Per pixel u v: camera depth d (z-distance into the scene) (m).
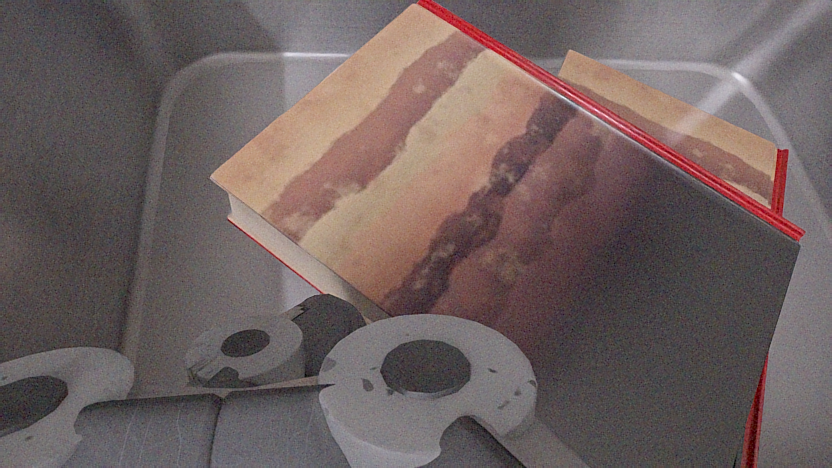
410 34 0.230
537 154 0.208
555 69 0.339
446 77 0.221
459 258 0.181
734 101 0.350
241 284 0.239
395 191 0.190
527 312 0.175
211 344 0.104
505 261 0.183
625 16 0.314
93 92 0.208
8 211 0.153
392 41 0.226
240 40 0.295
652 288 0.186
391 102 0.210
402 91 0.213
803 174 0.324
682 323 0.181
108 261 0.211
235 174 0.183
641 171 0.212
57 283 0.175
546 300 0.178
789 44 0.326
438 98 0.214
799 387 0.257
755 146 0.280
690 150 0.272
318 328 0.114
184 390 0.052
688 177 0.214
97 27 0.215
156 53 0.267
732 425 0.166
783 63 0.334
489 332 0.055
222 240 0.248
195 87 0.289
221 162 0.269
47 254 0.171
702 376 0.173
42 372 0.050
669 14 0.316
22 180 0.161
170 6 0.259
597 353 0.171
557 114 0.220
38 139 0.170
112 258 0.215
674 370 0.172
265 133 0.194
